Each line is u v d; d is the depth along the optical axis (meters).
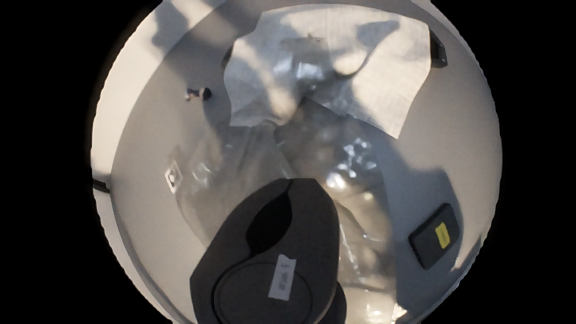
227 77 0.248
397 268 0.181
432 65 0.172
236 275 0.061
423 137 0.200
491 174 0.142
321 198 0.105
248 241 0.084
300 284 0.056
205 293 0.051
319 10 0.227
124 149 0.407
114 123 0.379
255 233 0.094
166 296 0.281
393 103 0.215
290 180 0.136
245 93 0.250
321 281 0.056
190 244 0.267
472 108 0.173
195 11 0.346
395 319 0.154
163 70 0.389
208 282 0.056
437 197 0.183
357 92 0.215
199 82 0.317
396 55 0.182
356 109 0.225
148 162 0.334
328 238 0.075
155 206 0.308
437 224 0.163
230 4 0.366
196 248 0.262
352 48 0.194
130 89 0.371
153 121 0.352
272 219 0.112
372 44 0.204
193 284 0.054
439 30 0.198
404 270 0.177
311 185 0.124
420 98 0.206
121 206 0.386
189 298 0.256
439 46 0.169
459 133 0.181
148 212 0.315
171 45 0.396
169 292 0.276
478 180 0.158
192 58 0.346
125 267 0.260
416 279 0.167
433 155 0.192
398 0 0.233
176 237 0.279
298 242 0.075
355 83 0.207
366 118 0.223
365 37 0.214
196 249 0.262
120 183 0.398
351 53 0.193
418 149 0.200
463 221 0.159
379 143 0.215
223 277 0.059
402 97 0.211
